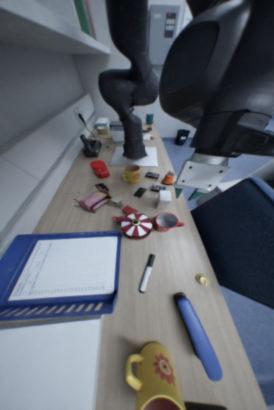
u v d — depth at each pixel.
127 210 0.405
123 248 0.362
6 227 0.333
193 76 0.117
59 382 0.198
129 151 0.640
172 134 2.301
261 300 0.243
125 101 0.414
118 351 0.233
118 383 0.210
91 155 0.686
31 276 0.306
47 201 0.464
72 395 0.191
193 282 0.308
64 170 0.583
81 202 0.392
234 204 0.314
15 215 0.358
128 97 0.404
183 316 0.238
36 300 0.278
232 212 0.322
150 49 1.242
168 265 0.333
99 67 0.802
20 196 0.338
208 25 0.095
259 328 0.722
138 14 0.244
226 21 0.089
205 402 0.199
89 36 0.366
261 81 0.098
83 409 0.183
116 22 0.253
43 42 0.318
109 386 0.208
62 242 0.364
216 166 0.170
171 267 0.330
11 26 0.176
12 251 0.310
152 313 0.269
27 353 0.218
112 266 0.323
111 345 0.238
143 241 0.377
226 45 0.096
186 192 1.479
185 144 2.363
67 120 0.595
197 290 0.297
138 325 0.256
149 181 0.569
